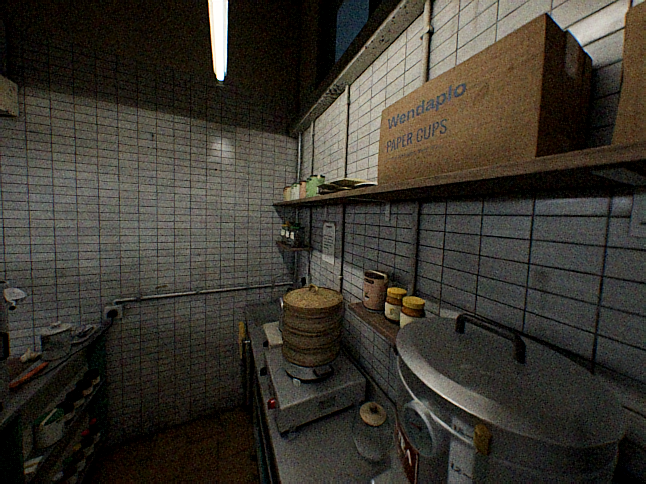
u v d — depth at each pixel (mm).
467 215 579
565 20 415
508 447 252
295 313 870
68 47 1314
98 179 1408
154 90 1499
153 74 1491
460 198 596
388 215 851
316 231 1529
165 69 1517
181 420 1701
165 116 1534
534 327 452
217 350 1778
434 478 306
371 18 842
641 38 231
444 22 645
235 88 1710
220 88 1666
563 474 240
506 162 334
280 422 769
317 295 951
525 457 247
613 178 291
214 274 1732
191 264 1661
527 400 273
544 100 305
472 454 271
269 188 1870
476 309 556
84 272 1409
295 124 1747
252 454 1490
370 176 966
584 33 392
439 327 441
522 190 452
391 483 416
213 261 1723
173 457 1467
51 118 1303
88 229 1404
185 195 1615
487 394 282
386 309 700
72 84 1331
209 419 1744
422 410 312
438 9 663
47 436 1018
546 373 316
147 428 1609
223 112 1685
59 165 1330
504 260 502
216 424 1705
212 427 1681
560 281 418
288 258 1983
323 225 1414
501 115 340
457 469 282
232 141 1725
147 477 1353
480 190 475
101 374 1453
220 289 1737
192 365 1708
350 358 1073
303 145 1799
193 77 1589
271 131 1847
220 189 1711
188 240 1642
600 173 266
